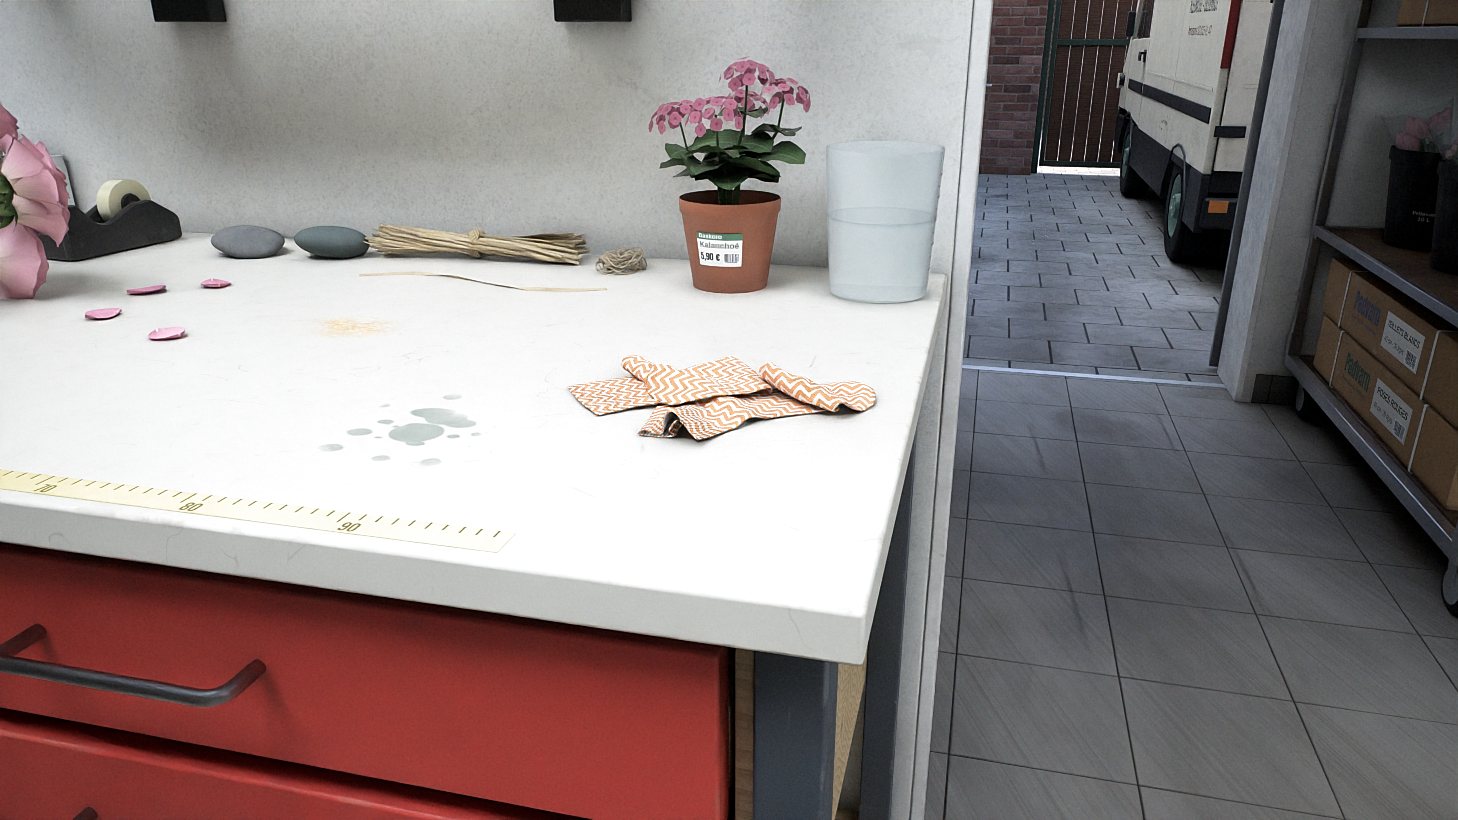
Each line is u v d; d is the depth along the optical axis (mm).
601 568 496
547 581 495
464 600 512
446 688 566
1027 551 2369
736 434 661
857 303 983
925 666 1290
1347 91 2911
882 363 804
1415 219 2707
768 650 477
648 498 570
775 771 539
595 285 1053
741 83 1007
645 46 1106
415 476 599
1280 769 1669
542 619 505
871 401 710
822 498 570
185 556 550
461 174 1213
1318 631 2053
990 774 1657
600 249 1202
